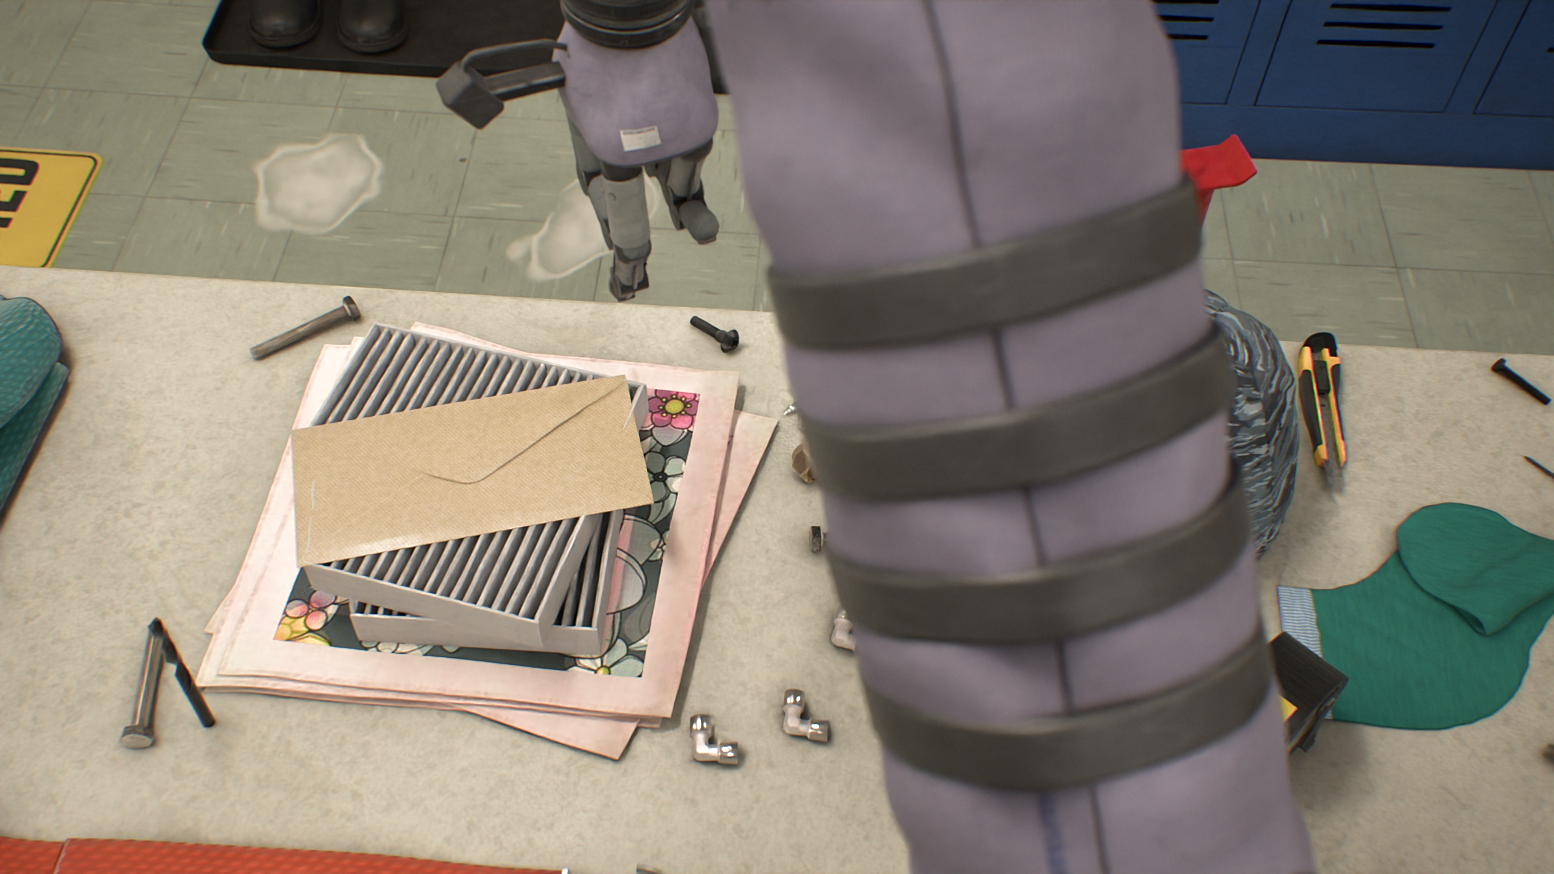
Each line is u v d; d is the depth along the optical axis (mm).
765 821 911
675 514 1033
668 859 896
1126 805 321
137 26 2562
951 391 304
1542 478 1074
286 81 2481
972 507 310
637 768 931
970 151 290
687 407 1092
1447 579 1012
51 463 1073
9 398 1054
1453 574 1015
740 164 329
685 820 911
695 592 990
